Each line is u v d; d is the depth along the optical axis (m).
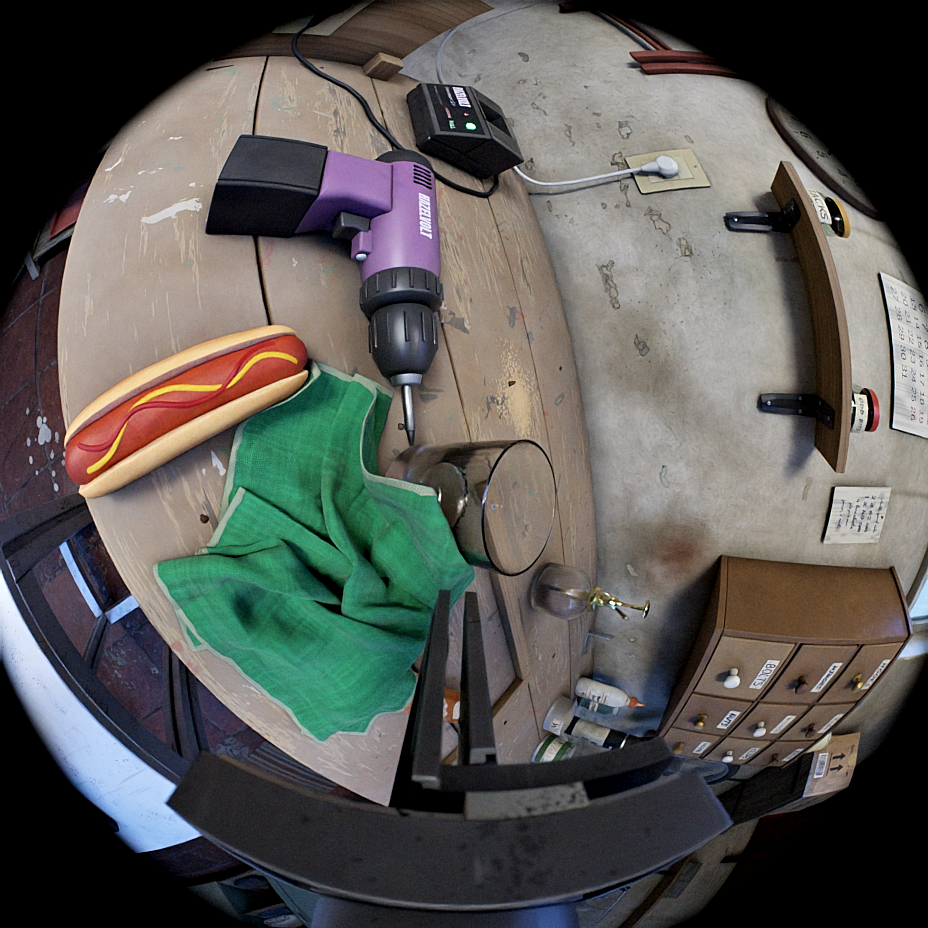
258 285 0.133
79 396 0.061
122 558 0.088
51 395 0.239
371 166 0.120
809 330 0.191
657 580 0.537
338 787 1.002
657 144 0.184
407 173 0.138
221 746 0.629
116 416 0.070
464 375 0.273
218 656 0.126
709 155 0.142
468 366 0.277
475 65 0.185
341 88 0.098
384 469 0.219
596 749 1.004
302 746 0.161
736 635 0.283
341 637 0.170
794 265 0.160
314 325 0.167
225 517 0.133
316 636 0.158
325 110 0.105
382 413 0.206
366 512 0.207
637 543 0.540
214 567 0.113
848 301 0.109
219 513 0.135
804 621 0.217
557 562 0.451
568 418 0.447
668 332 0.355
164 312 0.093
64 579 0.292
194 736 0.153
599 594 0.353
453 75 0.223
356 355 0.193
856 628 0.129
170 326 0.099
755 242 0.189
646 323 0.371
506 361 0.321
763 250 0.187
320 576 0.181
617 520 0.552
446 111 0.155
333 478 0.178
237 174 0.066
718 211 0.201
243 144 0.057
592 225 0.339
